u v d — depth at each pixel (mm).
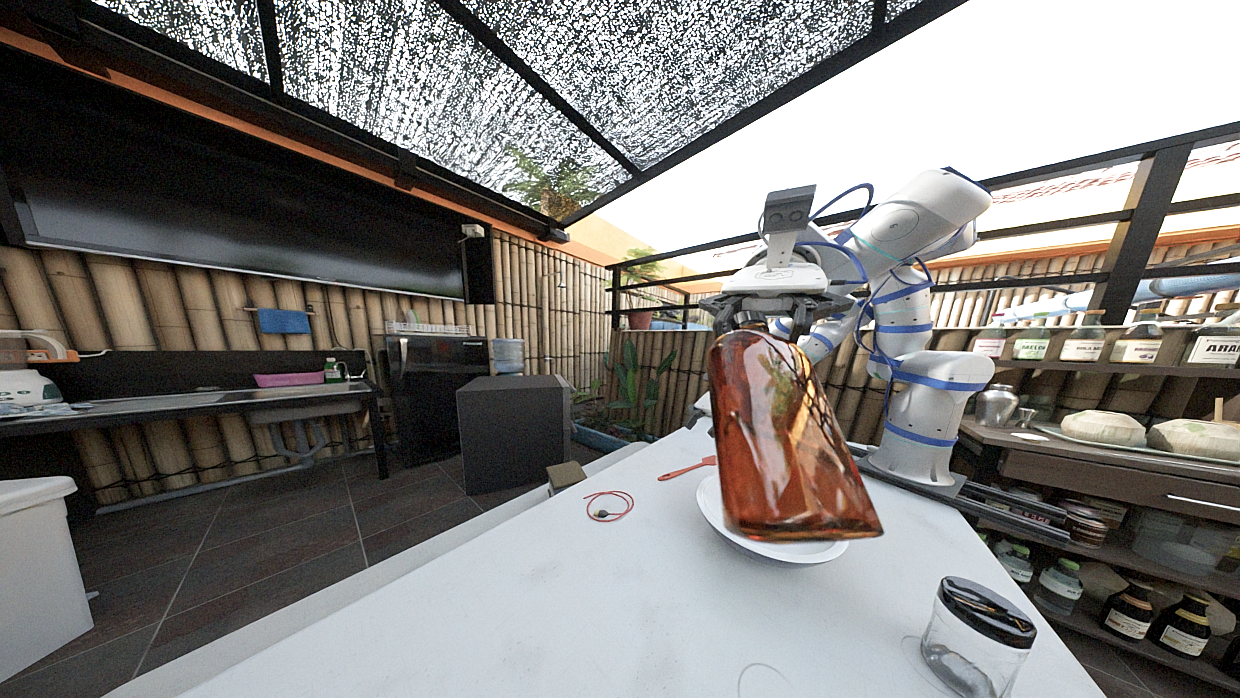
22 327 1050
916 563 400
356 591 546
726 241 1633
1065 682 259
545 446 1519
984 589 260
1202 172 2208
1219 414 701
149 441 1285
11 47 872
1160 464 612
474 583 345
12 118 933
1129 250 852
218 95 1183
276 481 1489
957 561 406
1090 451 680
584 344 3467
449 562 376
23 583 638
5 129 927
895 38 1129
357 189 1652
